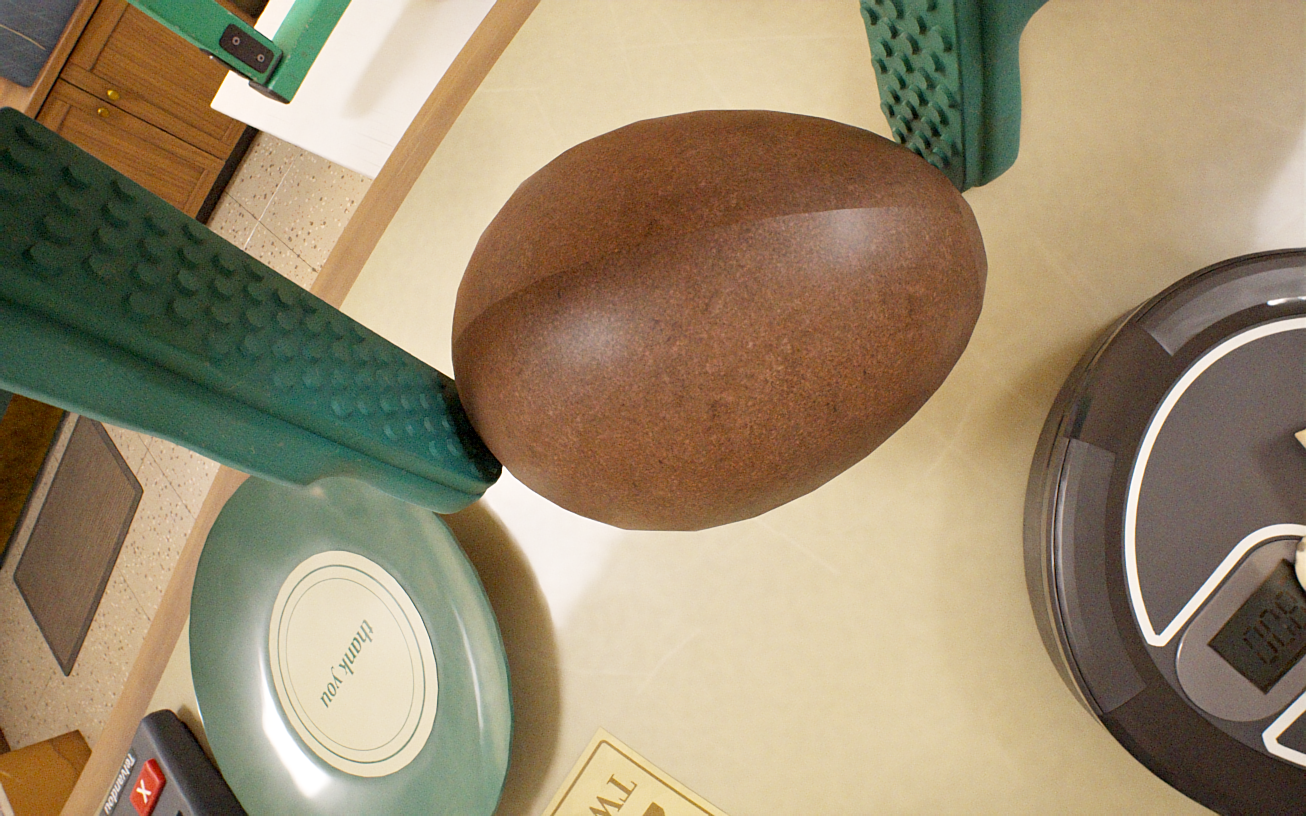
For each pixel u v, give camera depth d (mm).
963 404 165
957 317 67
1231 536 115
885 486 169
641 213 64
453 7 494
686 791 173
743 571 178
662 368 63
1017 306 164
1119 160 158
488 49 238
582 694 187
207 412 57
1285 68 146
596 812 179
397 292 231
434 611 202
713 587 180
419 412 84
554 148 218
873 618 165
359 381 74
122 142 1323
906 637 161
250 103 568
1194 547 118
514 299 69
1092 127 162
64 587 1711
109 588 1635
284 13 578
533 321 68
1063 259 161
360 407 72
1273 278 119
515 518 202
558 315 66
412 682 202
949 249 64
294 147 1598
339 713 210
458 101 238
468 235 224
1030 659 149
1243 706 109
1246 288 121
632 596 187
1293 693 106
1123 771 136
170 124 1395
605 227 65
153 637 258
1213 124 150
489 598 201
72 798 265
